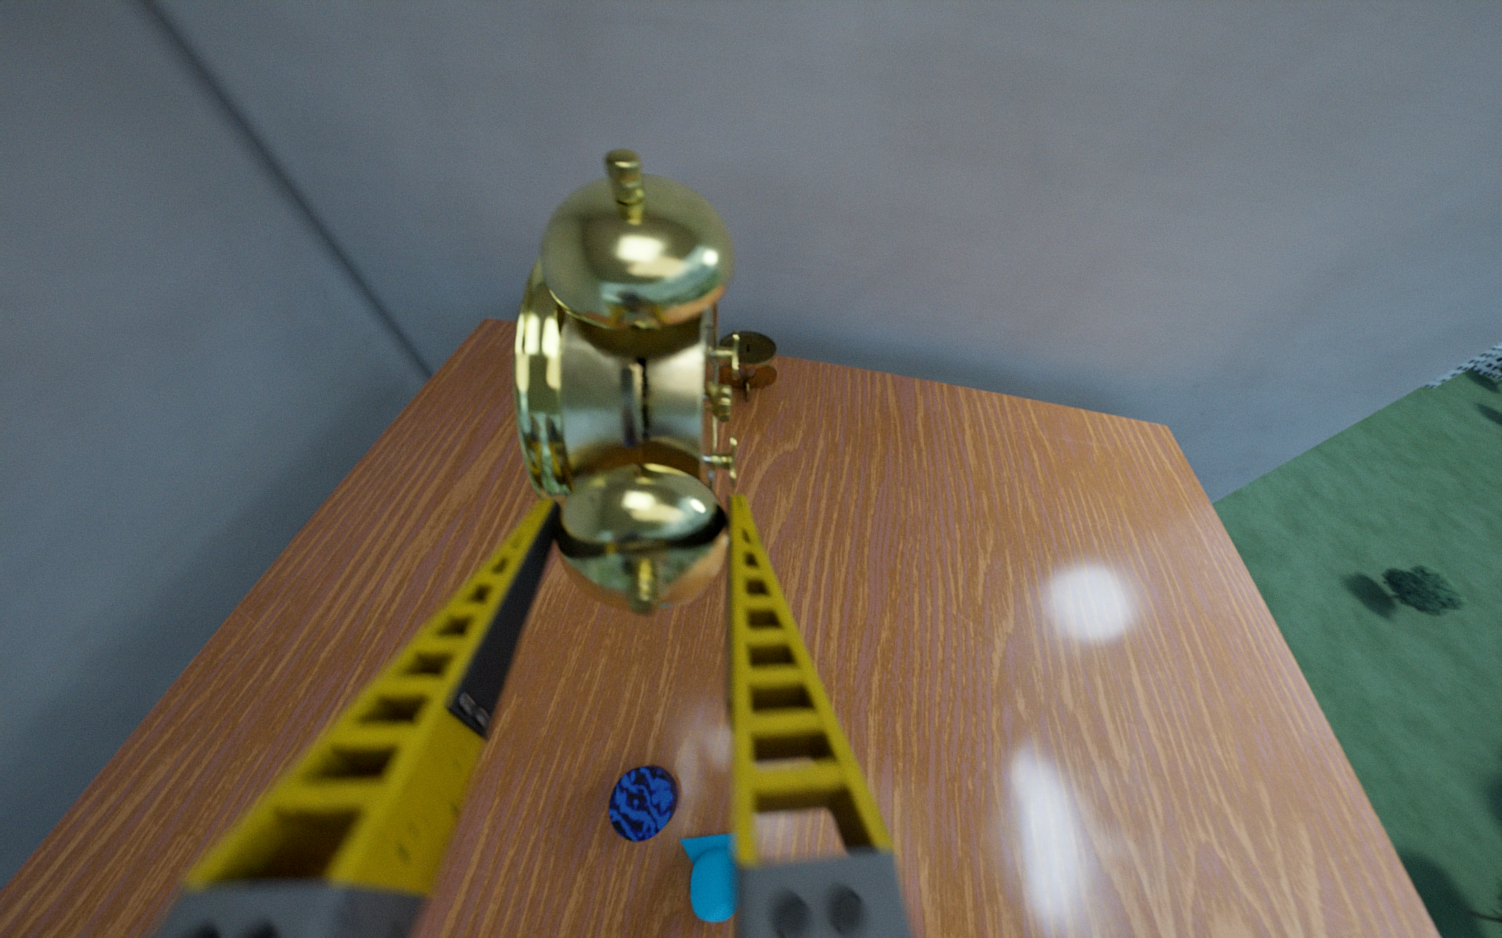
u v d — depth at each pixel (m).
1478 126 0.464
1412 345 0.712
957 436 0.760
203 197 0.622
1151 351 0.818
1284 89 0.474
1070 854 0.414
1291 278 0.656
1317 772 0.473
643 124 0.613
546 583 0.540
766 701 0.078
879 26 0.492
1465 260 0.586
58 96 0.466
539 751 0.432
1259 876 0.409
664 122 0.609
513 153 0.663
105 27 0.490
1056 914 0.384
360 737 0.061
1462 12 0.395
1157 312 0.748
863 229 0.711
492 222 0.767
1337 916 0.391
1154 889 0.399
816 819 0.419
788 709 0.081
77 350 0.521
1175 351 0.809
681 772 0.434
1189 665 0.544
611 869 0.381
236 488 0.736
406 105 0.613
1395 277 0.625
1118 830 0.428
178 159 0.585
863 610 0.558
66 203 0.489
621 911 0.363
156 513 0.627
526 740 0.436
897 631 0.545
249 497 0.759
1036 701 0.504
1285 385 0.830
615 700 0.469
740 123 0.601
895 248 0.731
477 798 0.401
